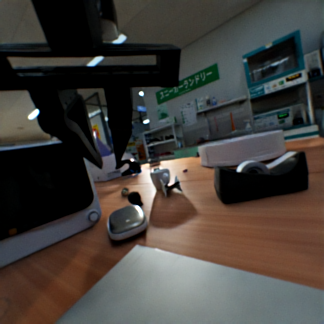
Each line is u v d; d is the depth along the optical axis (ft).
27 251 0.806
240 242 0.572
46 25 0.304
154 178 1.516
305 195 0.812
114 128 0.420
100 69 0.415
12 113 12.911
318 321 0.275
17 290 0.576
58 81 0.351
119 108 0.405
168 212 0.972
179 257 0.505
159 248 0.639
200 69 8.793
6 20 5.399
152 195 1.417
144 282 0.438
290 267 0.432
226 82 8.206
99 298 0.418
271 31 6.898
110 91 0.378
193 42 8.740
